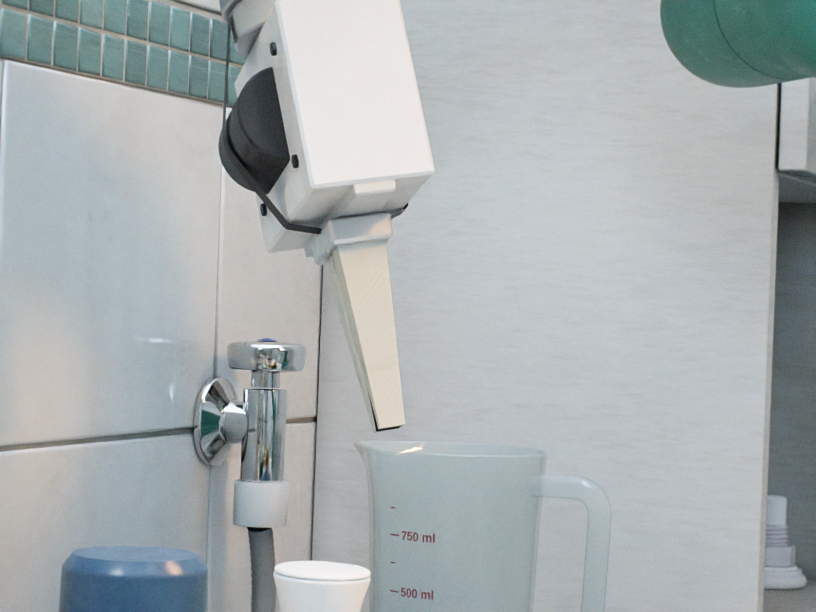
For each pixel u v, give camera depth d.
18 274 1.128
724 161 1.384
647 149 1.403
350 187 0.923
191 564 0.654
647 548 1.399
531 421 1.430
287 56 0.927
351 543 1.476
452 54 1.454
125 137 1.228
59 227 1.165
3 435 1.120
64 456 1.178
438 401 1.454
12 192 1.120
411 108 0.934
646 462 1.400
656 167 1.401
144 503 1.265
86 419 1.199
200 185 1.316
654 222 1.401
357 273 0.952
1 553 1.123
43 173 1.148
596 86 1.417
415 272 1.462
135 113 1.238
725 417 1.381
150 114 1.255
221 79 1.337
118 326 1.228
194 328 1.316
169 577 0.645
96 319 1.205
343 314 0.965
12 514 1.131
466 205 1.449
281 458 1.324
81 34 1.179
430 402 1.457
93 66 1.192
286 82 0.931
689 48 1.061
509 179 1.438
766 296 1.373
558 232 1.425
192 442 1.319
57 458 1.171
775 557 1.658
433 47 1.460
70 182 1.174
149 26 1.251
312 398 1.482
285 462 1.446
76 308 1.184
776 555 1.659
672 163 1.397
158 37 1.260
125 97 1.227
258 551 1.327
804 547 1.729
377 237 0.953
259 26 0.963
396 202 0.966
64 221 1.169
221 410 1.326
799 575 1.660
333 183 0.917
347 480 1.478
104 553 0.661
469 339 1.447
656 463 1.398
